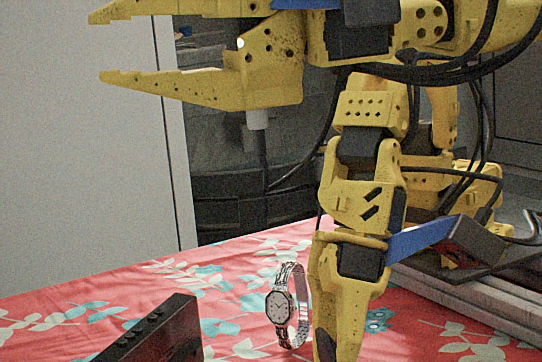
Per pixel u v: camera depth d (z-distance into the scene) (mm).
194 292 860
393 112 647
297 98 448
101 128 1462
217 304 826
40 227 1436
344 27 428
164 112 1522
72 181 1452
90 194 1472
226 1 424
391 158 641
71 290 895
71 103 1427
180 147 1548
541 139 4495
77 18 1408
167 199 1551
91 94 1443
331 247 621
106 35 1438
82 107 1438
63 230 1458
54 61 1400
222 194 2325
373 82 687
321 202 656
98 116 1456
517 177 4471
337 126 669
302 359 701
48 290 900
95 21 426
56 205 1444
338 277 611
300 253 943
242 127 3412
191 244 1595
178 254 974
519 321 702
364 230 631
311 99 3659
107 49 1444
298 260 922
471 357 679
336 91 485
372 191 637
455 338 713
